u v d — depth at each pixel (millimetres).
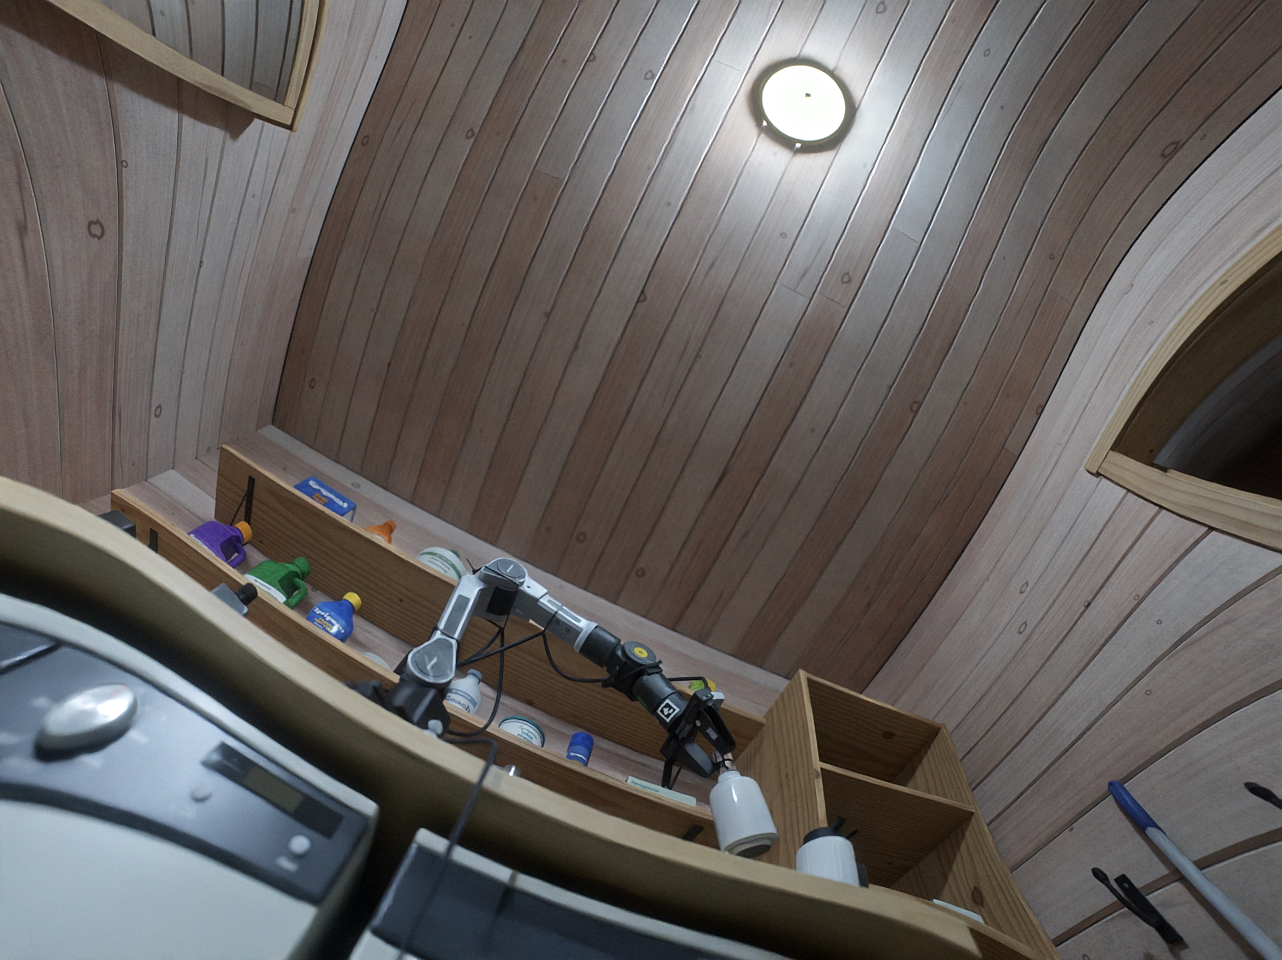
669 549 2075
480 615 975
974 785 1283
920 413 1811
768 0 1456
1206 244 1289
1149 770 911
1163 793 885
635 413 1943
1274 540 893
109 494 1363
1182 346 1203
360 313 1958
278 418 2139
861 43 1460
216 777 434
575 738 1325
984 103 1463
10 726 414
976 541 1870
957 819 1178
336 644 1082
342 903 493
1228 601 917
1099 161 1458
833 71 1509
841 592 2041
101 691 434
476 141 1722
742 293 1780
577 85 1627
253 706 536
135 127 1059
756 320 1801
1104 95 1409
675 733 888
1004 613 1537
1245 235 1220
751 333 1825
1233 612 904
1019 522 1654
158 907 359
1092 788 980
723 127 1621
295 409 2114
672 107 1619
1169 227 1414
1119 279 1514
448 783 515
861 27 1443
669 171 1689
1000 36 1397
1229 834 818
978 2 1380
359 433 2103
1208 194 1362
